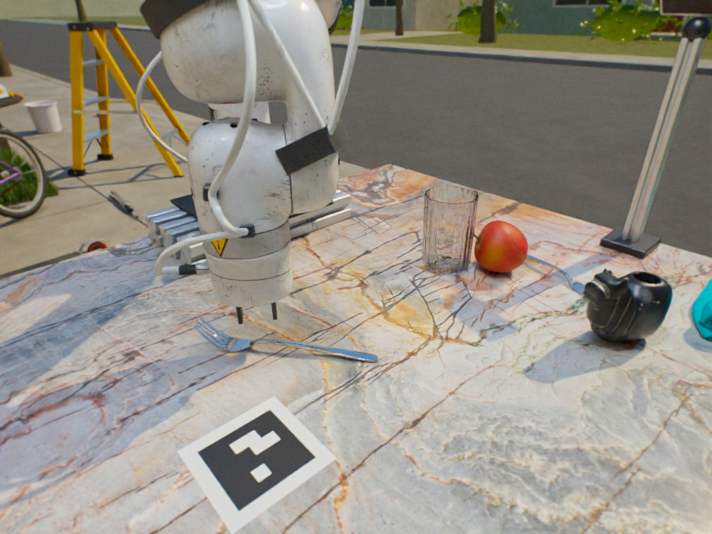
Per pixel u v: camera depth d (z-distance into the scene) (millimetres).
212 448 371
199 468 355
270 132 373
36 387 433
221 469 354
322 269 620
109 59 3123
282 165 366
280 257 418
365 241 692
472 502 330
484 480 345
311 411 404
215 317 527
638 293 447
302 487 341
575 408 405
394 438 378
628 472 350
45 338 496
